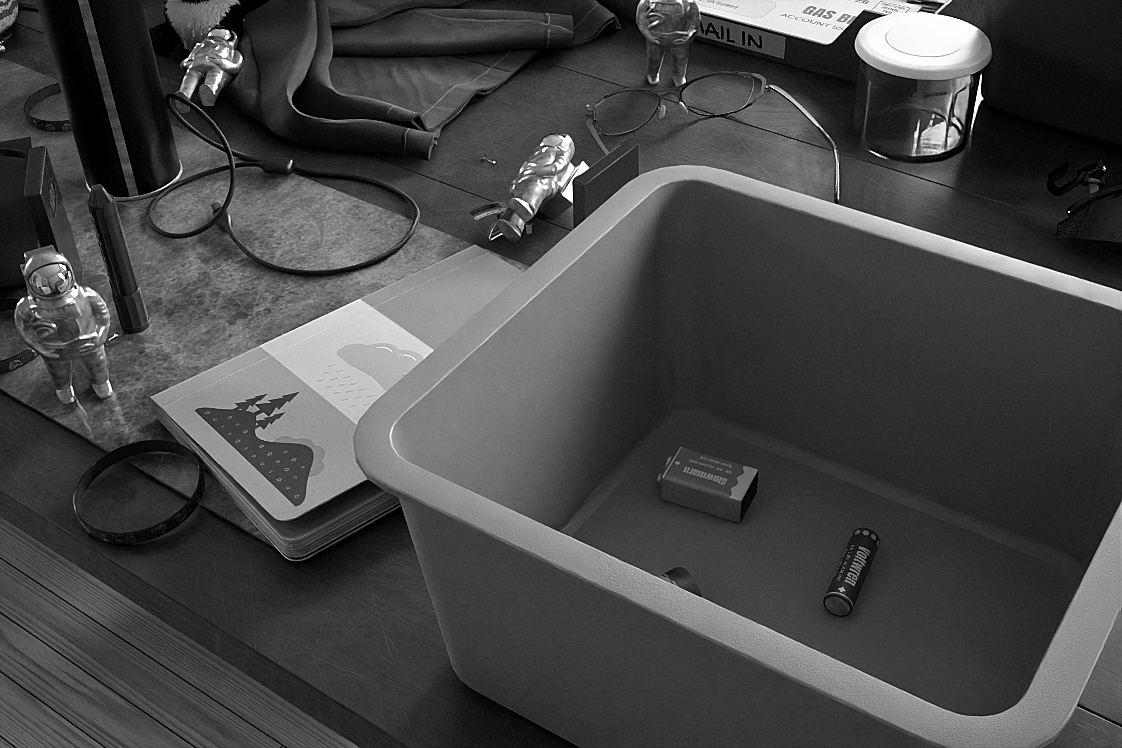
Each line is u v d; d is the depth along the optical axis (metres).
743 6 1.170
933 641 0.659
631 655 0.541
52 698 1.594
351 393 0.778
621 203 0.694
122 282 0.841
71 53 0.914
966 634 0.661
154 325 0.870
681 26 1.066
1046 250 0.913
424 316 0.836
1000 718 0.450
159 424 0.797
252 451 0.742
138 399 0.815
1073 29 0.974
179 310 0.882
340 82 1.113
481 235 0.945
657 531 0.719
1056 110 1.020
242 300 0.888
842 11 1.157
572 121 1.062
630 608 0.496
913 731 0.447
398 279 0.901
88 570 0.748
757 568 0.697
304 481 0.718
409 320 0.834
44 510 0.750
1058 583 0.684
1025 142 1.020
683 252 0.733
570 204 0.943
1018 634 0.660
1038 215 0.945
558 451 0.695
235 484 0.735
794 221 0.690
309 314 0.875
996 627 0.664
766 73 1.114
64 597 1.713
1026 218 0.943
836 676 0.465
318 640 0.676
